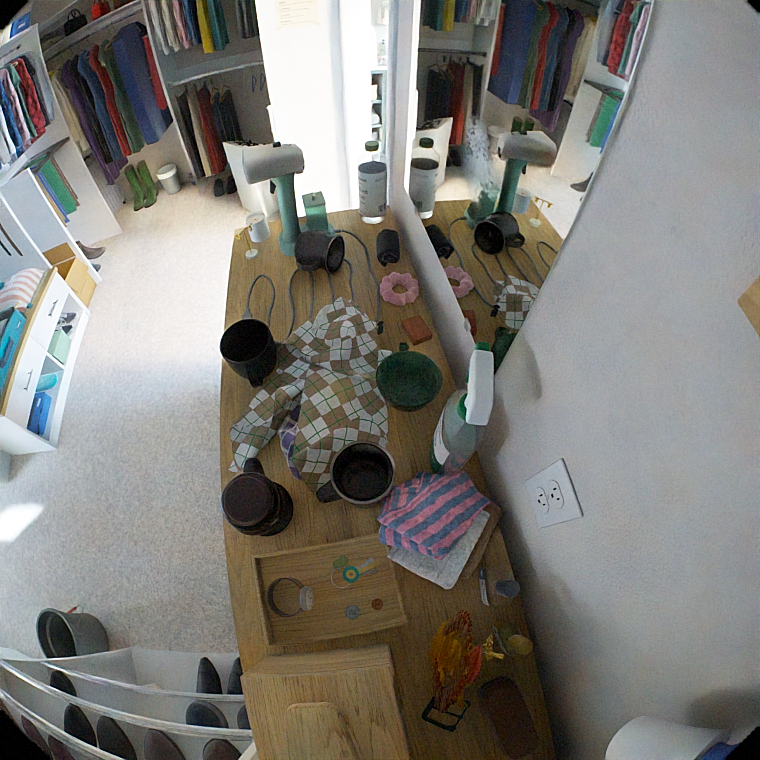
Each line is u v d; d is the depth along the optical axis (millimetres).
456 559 460
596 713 263
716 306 152
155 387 1667
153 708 514
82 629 883
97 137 1745
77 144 1707
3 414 1051
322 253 742
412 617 460
